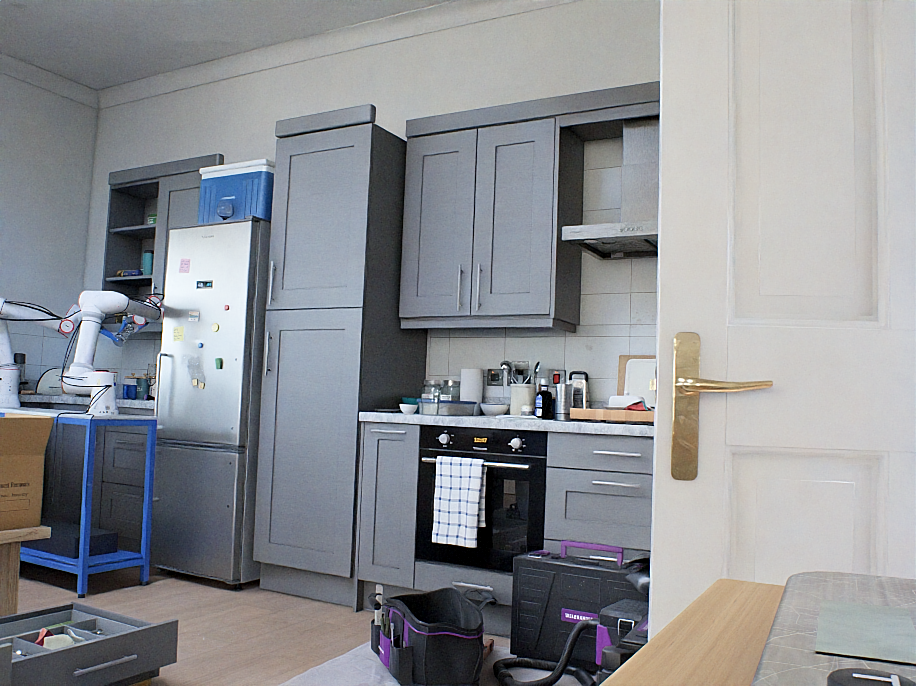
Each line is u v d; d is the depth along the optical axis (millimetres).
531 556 3043
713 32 1308
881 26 1271
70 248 5581
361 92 4598
